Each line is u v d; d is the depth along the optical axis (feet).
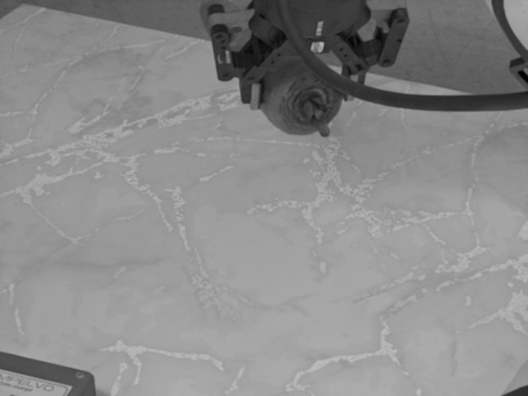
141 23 5.929
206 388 3.261
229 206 3.948
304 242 3.791
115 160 4.168
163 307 3.534
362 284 3.623
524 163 4.161
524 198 3.990
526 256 3.737
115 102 4.486
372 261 3.714
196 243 3.786
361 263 3.706
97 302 3.551
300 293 3.588
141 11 5.896
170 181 4.065
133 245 3.776
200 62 4.737
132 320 3.487
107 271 3.670
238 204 3.958
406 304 3.548
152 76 4.646
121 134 4.305
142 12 5.897
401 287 3.612
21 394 2.940
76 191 4.015
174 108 4.452
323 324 3.475
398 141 4.273
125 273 3.662
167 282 3.628
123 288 3.604
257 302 3.554
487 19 5.209
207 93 4.542
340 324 3.475
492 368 3.328
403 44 5.421
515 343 3.411
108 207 3.942
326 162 4.162
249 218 3.894
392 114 4.422
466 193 4.013
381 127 4.349
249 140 4.275
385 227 3.857
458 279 3.644
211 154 4.201
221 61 3.047
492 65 5.297
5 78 4.630
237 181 4.066
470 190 4.027
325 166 4.142
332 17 2.818
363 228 3.852
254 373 3.309
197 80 4.622
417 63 5.436
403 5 3.004
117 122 4.371
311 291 3.596
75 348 3.389
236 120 4.385
